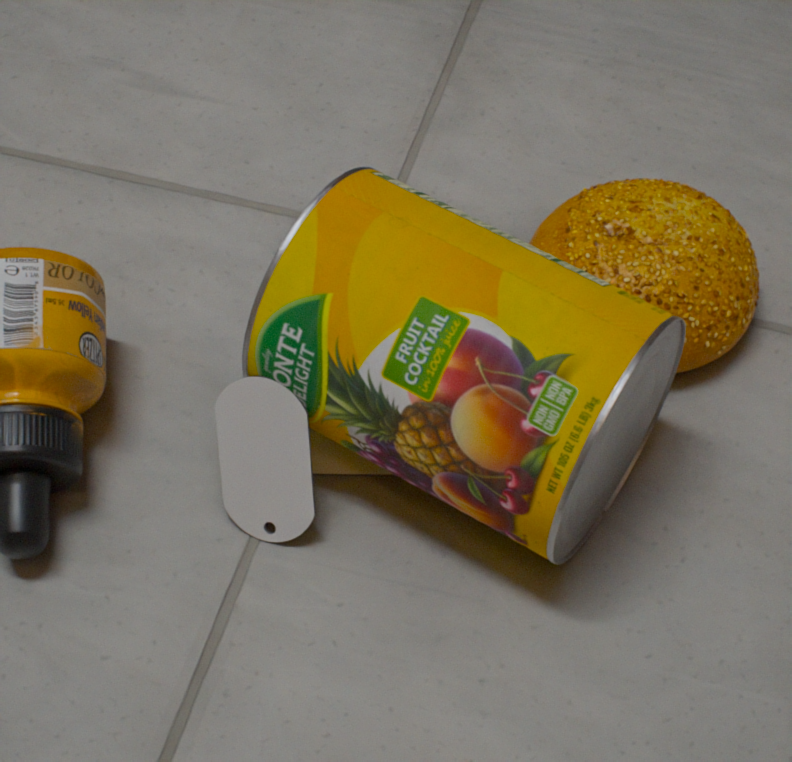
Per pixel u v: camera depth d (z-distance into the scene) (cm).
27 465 44.1
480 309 41.2
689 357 47.8
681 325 43.7
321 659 43.4
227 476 45.5
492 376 40.7
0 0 60.4
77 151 55.3
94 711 42.5
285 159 54.9
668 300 47.1
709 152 55.2
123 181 54.4
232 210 53.5
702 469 47.1
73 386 45.1
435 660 43.4
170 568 45.2
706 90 57.1
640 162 54.8
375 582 44.9
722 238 48.3
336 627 44.0
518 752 41.7
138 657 43.5
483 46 58.5
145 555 45.4
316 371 42.8
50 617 44.2
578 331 40.7
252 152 55.1
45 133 55.8
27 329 44.1
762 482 46.9
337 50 58.3
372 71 57.6
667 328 41.9
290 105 56.6
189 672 43.2
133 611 44.3
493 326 41.0
